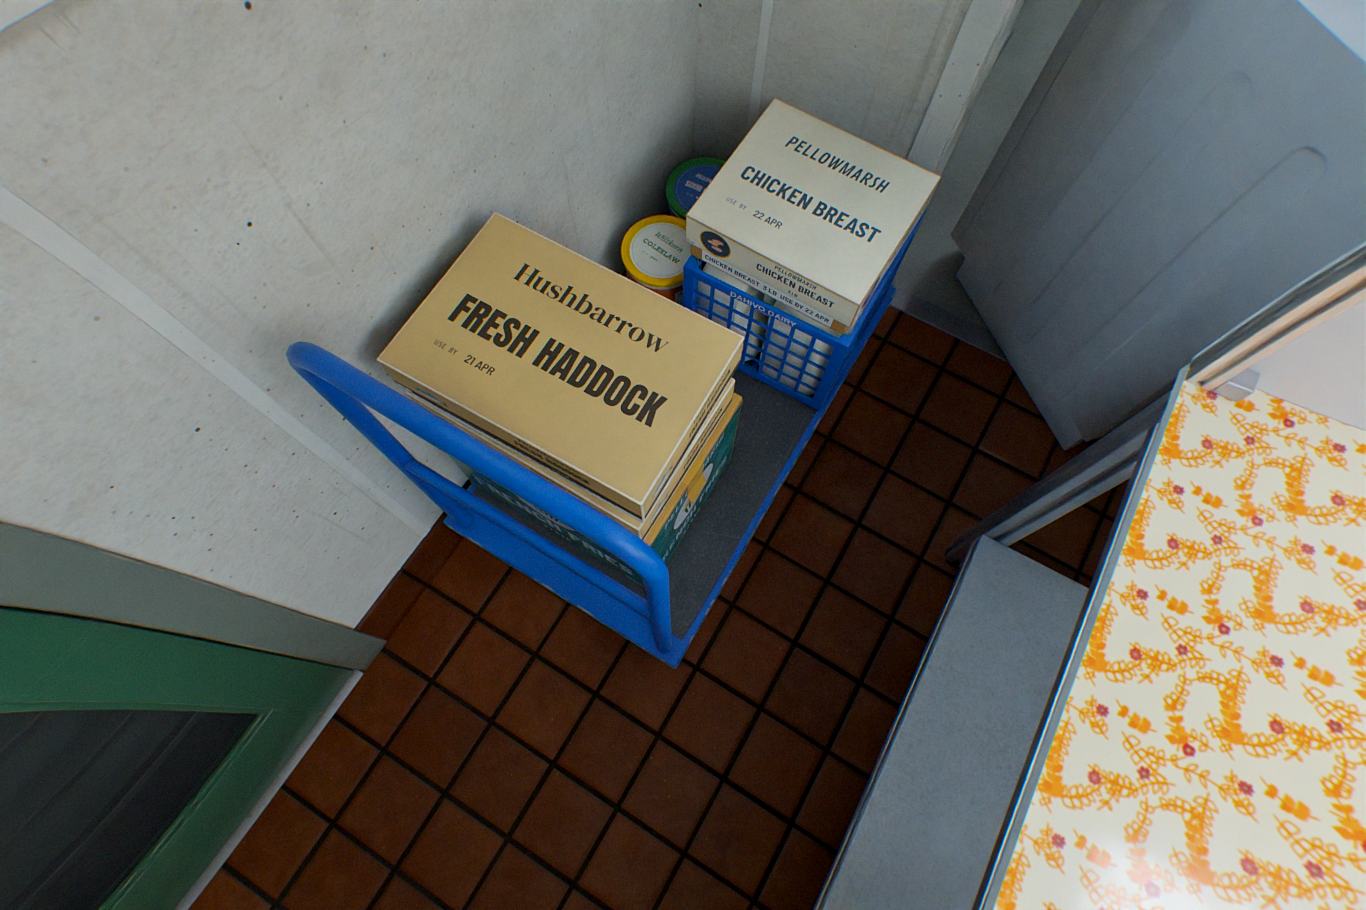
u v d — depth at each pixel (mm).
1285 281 1118
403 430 1224
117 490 787
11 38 548
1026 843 700
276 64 705
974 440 1744
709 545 1443
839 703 1532
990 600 1375
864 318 1307
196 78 648
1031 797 717
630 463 918
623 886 1412
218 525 950
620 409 944
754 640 1575
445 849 1431
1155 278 1330
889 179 1279
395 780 1473
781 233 1238
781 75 1431
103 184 626
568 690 1536
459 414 991
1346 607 783
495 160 1080
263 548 1055
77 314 660
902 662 1563
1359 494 827
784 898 1407
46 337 649
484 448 730
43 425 686
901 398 1782
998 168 1617
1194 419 857
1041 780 720
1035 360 1717
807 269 1213
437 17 849
